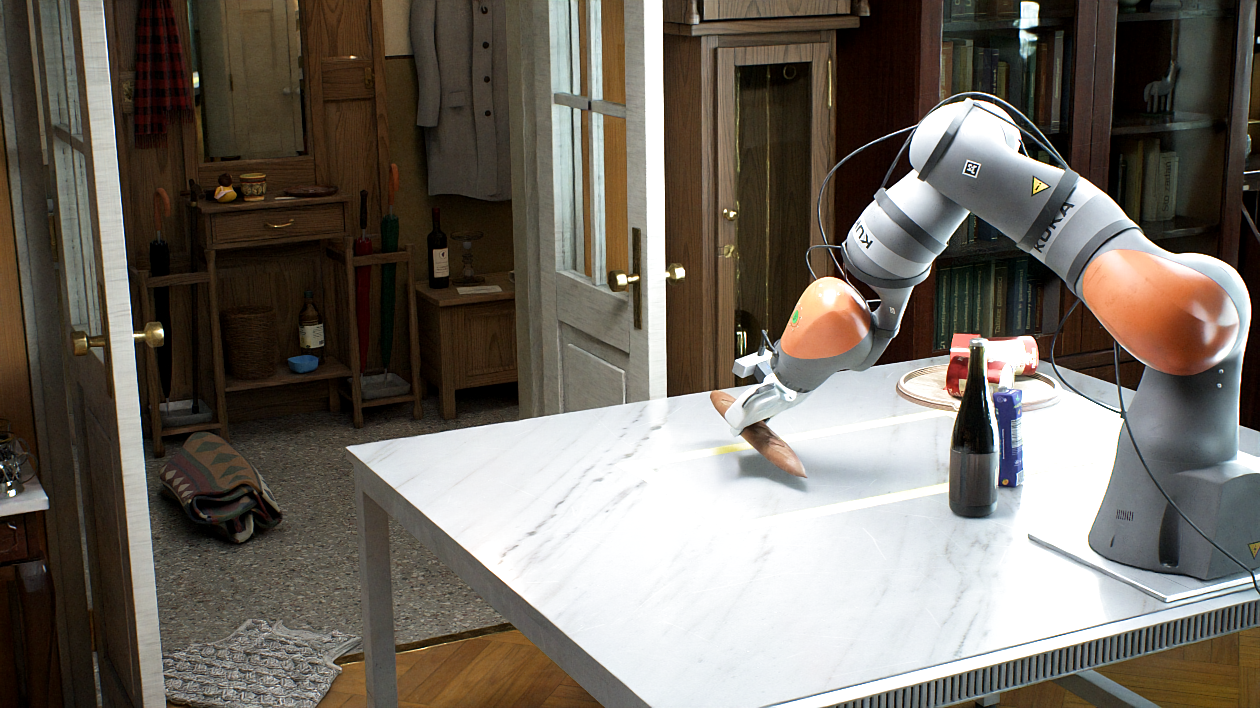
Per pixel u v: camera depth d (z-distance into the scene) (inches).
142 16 232.74
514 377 256.09
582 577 100.33
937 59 163.75
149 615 132.55
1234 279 97.41
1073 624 92.58
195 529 208.73
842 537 106.04
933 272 168.92
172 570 195.62
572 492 115.21
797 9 159.59
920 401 134.15
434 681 165.89
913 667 87.64
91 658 155.57
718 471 119.03
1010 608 94.84
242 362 242.34
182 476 212.82
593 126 152.34
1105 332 180.41
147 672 133.46
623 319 150.71
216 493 202.07
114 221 125.03
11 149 142.96
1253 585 97.50
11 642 152.00
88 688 156.04
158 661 133.66
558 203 161.53
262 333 241.74
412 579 191.66
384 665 128.83
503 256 267.09
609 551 104.37
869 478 117.01
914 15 162.89
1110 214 99.41
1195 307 94.73
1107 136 174.87
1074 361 179.02
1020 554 102.75
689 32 155.75
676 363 170.22
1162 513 98.65
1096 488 114.22
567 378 164.74
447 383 251.24
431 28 247.51
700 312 164.32
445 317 248.87
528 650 172.53
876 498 112.97
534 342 175.18
